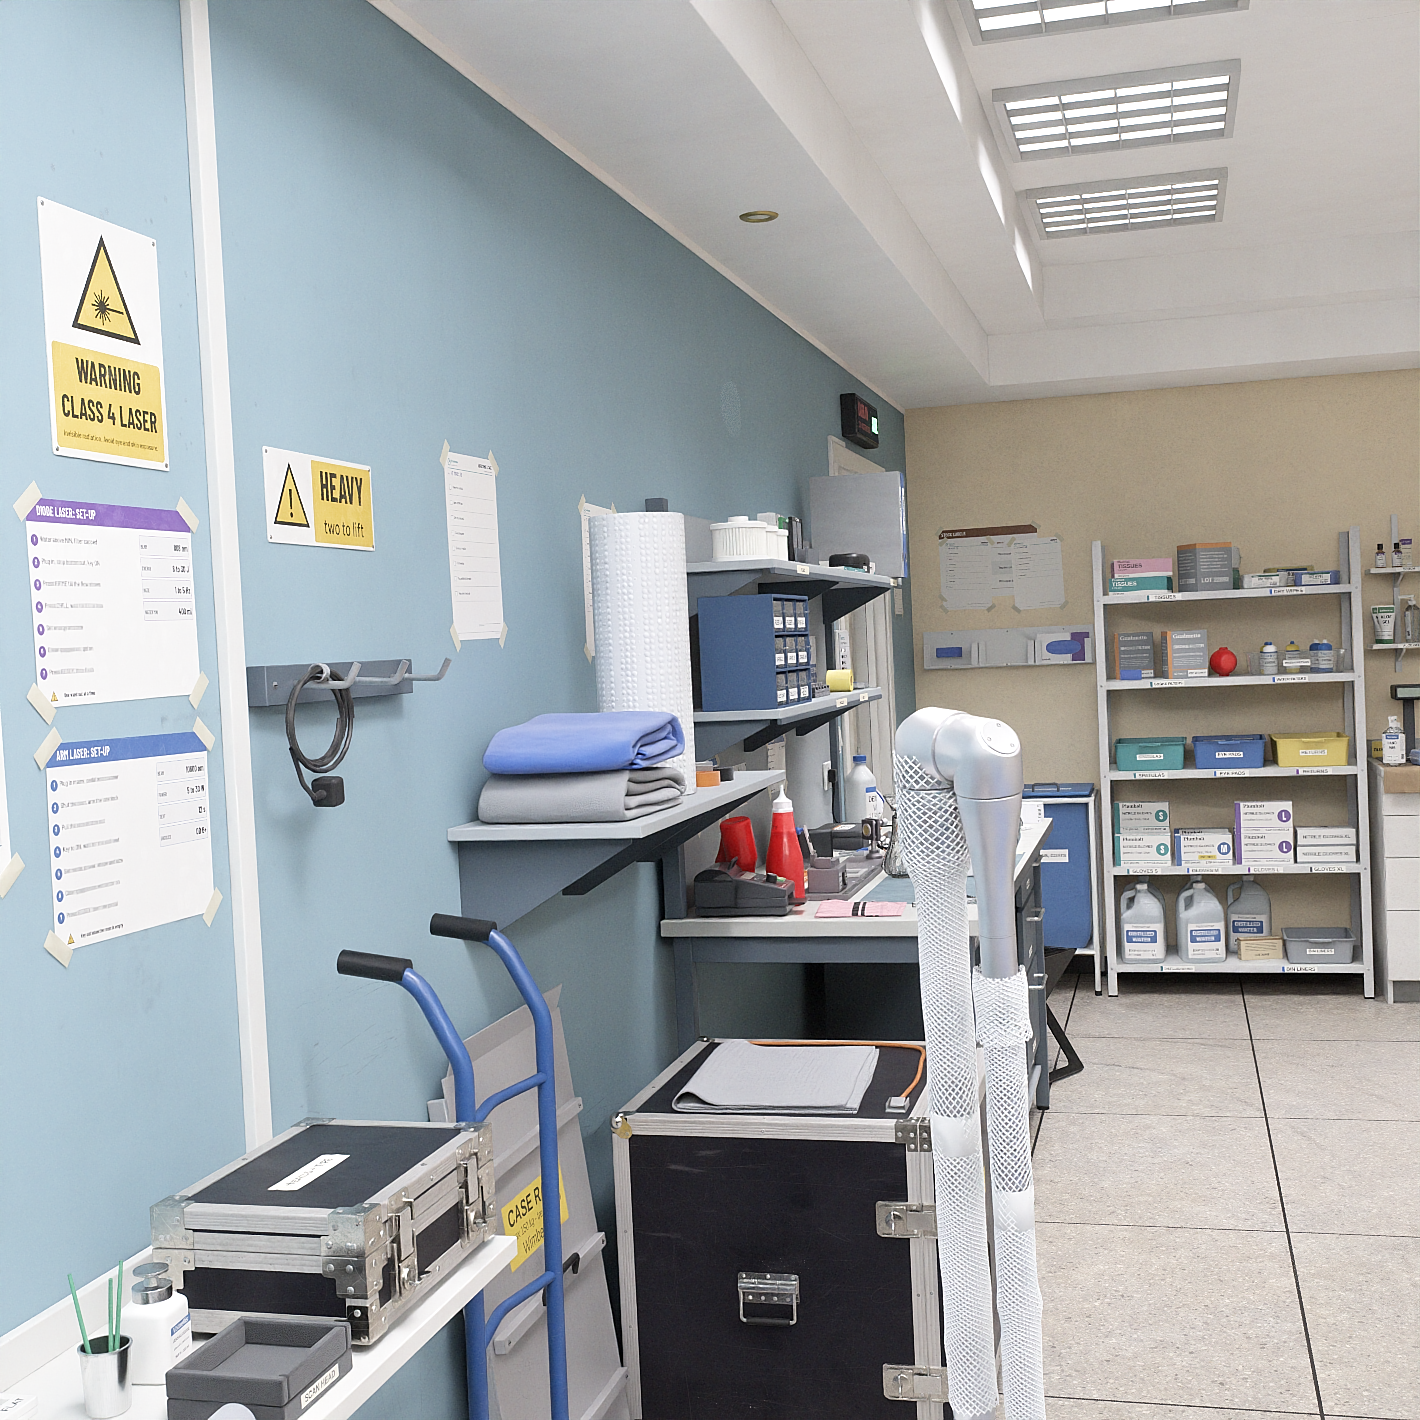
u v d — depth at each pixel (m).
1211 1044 6.076
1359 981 7.001
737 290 4.633
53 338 1.765
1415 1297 3.755
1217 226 6.057
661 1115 3.053
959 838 0.854
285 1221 1.677
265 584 2.165
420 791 2.587
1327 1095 5.363
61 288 1.781
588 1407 2.878
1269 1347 3.532
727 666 3.707
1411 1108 5.181
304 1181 1.778
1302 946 6.751
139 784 1.886
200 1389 1.523
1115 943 6.909
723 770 3.331
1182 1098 5.405
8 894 1.671
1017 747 0.820
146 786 1.899
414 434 2.610
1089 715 7.365
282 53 2.255
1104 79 4.333
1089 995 6.974
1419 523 6.994
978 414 7.420
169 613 1.954
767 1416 3.015
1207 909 6.851
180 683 1.970
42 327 1.752
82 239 1.818
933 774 0.842
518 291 3.053
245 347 2.138
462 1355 2.663
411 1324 1.734
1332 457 7.065
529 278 3.109
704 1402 3.043
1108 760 6.880
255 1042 2.073
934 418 7.468
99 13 1.865
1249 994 6.855
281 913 2.175
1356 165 5.319
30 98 1.746
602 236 3.525
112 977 1.828
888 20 3.311
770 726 4.347
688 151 3.425
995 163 4.842
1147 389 7.229
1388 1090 5.388
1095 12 3.866
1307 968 6.730
